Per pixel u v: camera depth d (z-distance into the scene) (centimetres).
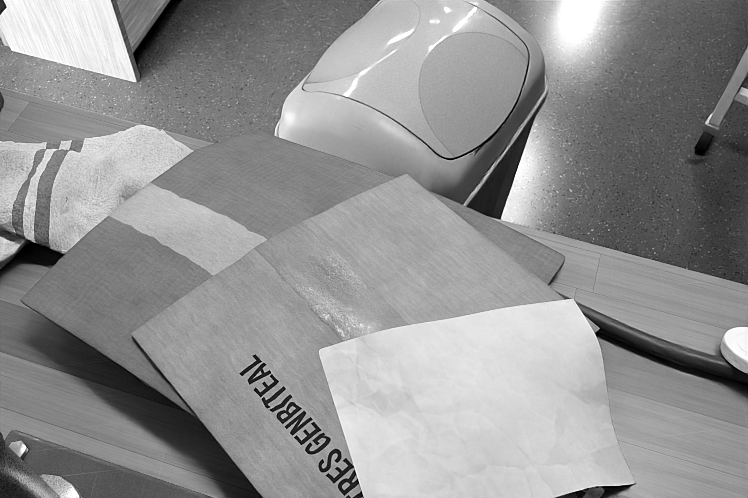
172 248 63.1
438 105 113.9
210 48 210.9
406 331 59.0
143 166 70.7
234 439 54.5
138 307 60.1
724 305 66.3
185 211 65.5
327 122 113.8
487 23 122.9
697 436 60.0
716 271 174.8
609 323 63.6
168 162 71.6
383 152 111.2
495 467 53.5
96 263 62.4
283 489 53.0
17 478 44.1
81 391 61.4
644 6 222.3
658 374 62.8
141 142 71.7
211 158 71.1
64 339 63.8
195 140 75.3
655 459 59.0
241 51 210.4
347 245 64.0
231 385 56.4
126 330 59.1
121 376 62.1
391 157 111.1
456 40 118.9
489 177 121.2
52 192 66.9
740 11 221.7
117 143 72.2
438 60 116.3
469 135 115.0
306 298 60.0
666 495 57.6
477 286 63.1
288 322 59.2
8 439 55.1
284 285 60.6
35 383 61.7
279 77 205.4
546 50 212.1
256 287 60.7
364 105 112.3
